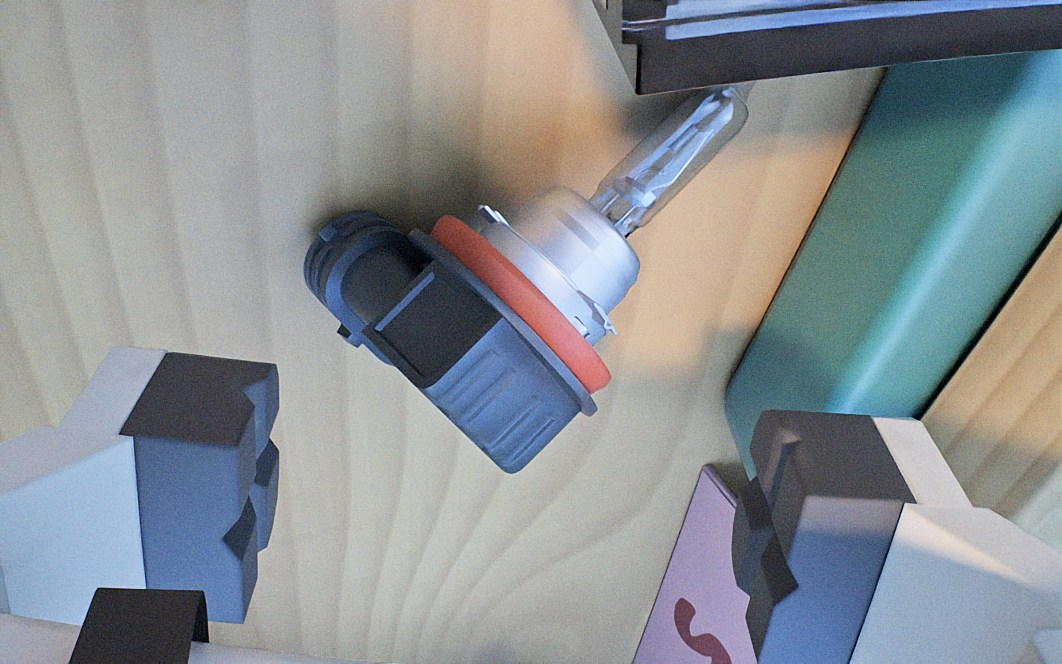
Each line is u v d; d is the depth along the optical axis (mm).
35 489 74
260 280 156
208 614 90
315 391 177
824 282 164
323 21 127
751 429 186
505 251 133
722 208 165
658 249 169
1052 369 137
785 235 172
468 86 139
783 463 96
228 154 139
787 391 175
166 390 89
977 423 151
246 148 139
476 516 214
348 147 142
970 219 136
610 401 195
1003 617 78
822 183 165
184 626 50
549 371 135
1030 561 78
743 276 178
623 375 190
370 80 135
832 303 162
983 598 79
